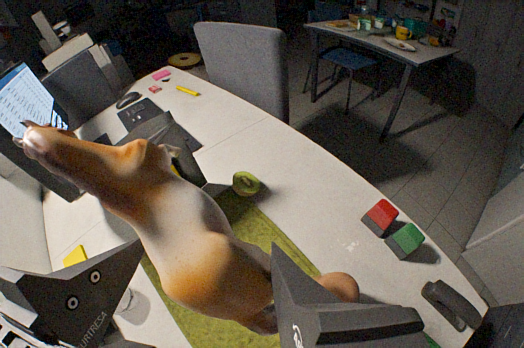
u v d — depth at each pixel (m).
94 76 0.633
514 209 0.576
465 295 0.293
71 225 0.514
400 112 1.518
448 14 1.075
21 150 0.247
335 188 0.447
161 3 2.212
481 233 0.816
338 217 0.417
